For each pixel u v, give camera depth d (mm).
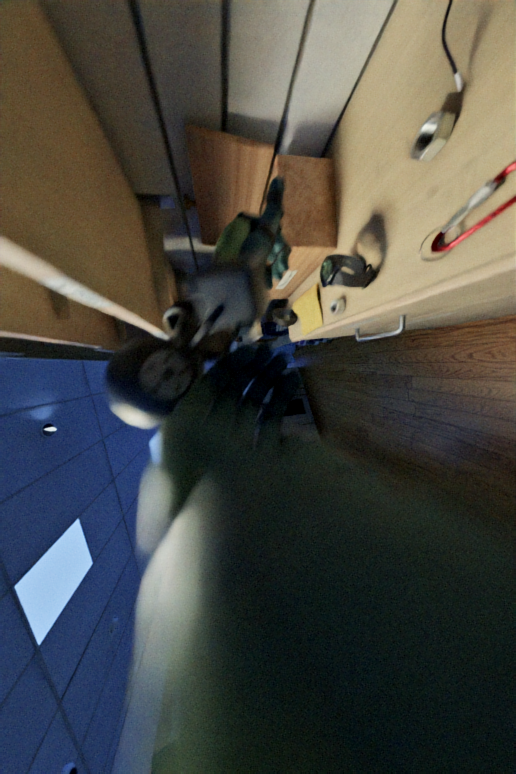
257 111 277
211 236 497
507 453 684
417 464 1028
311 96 267
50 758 1311
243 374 124
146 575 2831
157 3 187
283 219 318
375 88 237
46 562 1461
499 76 144
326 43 223
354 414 1485
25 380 1500
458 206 177
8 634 1181
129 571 2447
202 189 364
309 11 207
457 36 162
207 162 316
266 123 292
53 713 1367
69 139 195
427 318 435
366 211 275
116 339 666
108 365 117
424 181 200
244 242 162
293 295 560
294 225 323
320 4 198
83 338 463
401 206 226
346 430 1616
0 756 1073
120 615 2174
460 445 822
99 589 1934
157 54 217
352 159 286
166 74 233
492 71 147
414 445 1030
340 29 214
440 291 200
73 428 1889
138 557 2693
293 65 237
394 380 1095
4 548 1224
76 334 442
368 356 1262
